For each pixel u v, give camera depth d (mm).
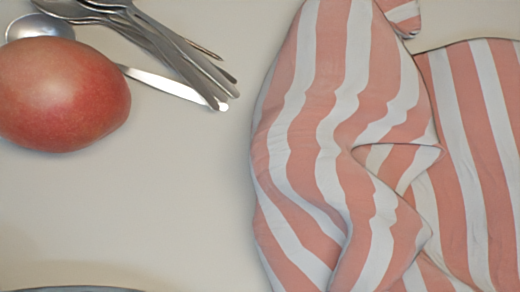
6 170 743
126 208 734
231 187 738
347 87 691
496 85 729
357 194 646
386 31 732
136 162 744
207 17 780
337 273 650
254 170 680
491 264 694
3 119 689
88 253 724
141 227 729
